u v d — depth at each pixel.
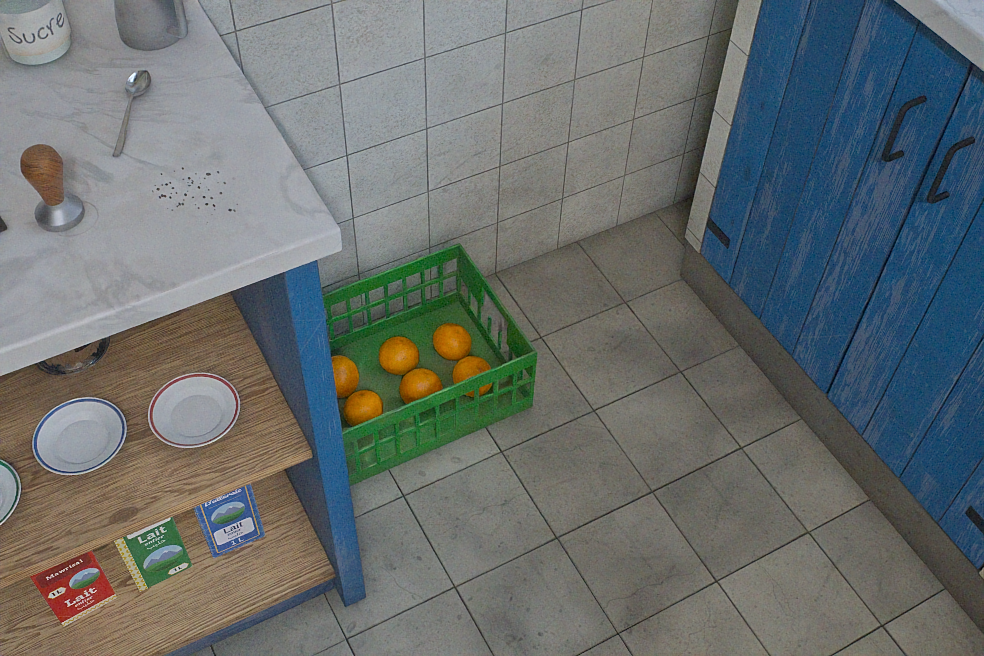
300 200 1.151
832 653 1.800
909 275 1.655
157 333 1.594
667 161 2.319
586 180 2.229
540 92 1.978
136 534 1.613
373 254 2.070
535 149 2.084
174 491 1.431
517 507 1.956
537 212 2.225
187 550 1.774
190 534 1.792
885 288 1.716
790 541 1.932
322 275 2.042
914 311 1.675
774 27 1.725
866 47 1.560
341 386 2.041
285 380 1.465
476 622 1.819
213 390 1.519
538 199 2.197
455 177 2.029
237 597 1.726
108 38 1.316
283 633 1.796
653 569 1.887
